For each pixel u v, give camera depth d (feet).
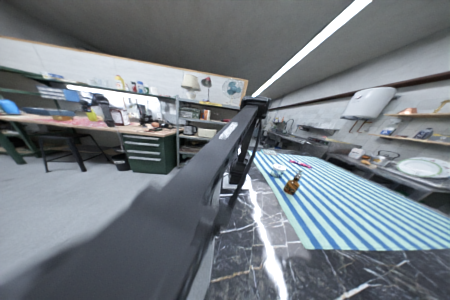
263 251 0.949
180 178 0.258
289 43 5.088
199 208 0.172
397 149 4.002
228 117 6.028
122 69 4.806
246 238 1.035
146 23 5.063
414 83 3.816
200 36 5.432
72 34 6.809
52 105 5.306
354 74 6.015
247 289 0.725
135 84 4.638
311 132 8.202
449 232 1.443
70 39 6.999
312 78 8.317
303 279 0.809
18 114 3.850
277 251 0.964
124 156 5.159
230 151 0.360
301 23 4.026
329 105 7.172
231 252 0.912
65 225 2.562
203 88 5.312
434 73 3.571
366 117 4.493
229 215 0.260
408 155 3.741
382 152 4.362
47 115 4.410
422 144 3.518
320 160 3.996
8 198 3.003
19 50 4.353
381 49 4.708
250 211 1.347
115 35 6.306
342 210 1.579
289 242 1.051
